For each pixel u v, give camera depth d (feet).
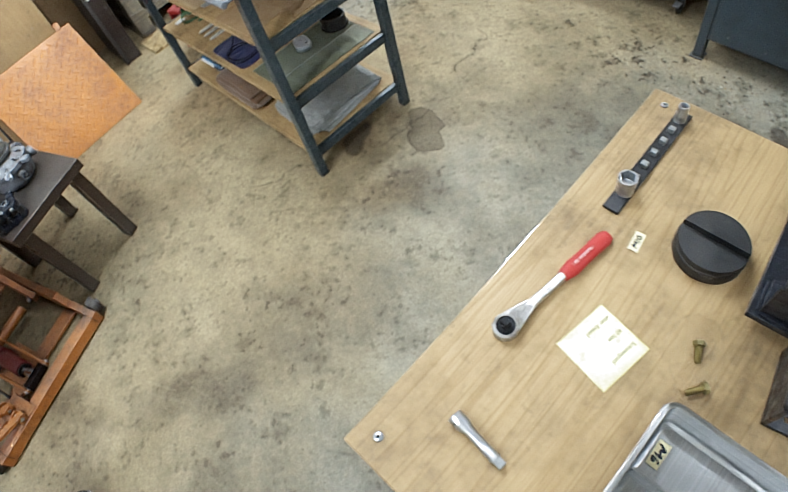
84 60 7.501
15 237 4.800
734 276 1.809
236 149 6.870
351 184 6.126
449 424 1.772
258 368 5.040
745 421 1.578
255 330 5.283
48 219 6.905
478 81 6.720
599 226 2.088
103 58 9.146
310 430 4.606
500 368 1.848
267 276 5.626
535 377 1.805
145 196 6.730
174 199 6.580
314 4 4.916
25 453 4.953
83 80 7.513
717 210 2.023
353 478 4.306
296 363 4.998
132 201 6.730
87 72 7.533
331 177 6.248
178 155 7.055
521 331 1.909
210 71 7.378
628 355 1.778
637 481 1.536
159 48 8.764
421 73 7.014
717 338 1.746
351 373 4.842
